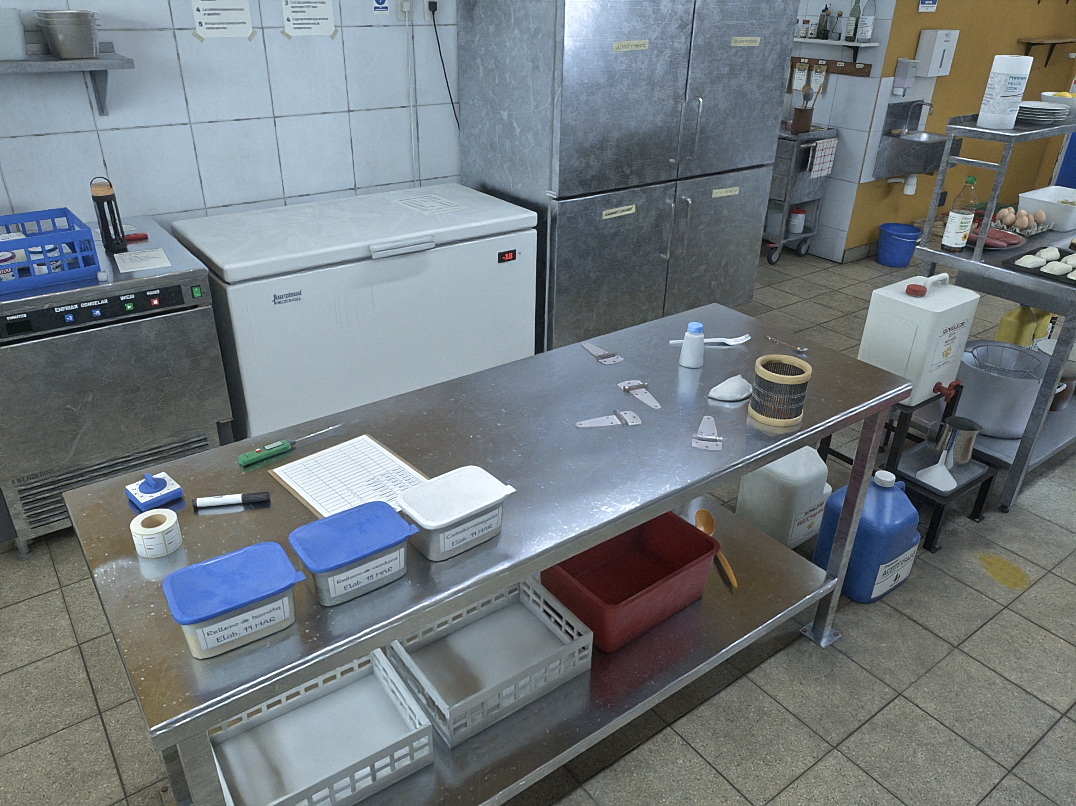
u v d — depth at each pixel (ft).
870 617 8.060
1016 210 20.722
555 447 5.451
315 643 3.810
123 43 9.288
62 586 8.251
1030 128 8.833
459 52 11.627
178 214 10.385
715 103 11.745
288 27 10.284
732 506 9.733
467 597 4.233
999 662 7.553
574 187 10.783
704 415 5.893
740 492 9.137
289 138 10.848
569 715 5.952
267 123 10.601
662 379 6.416
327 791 5.332
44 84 8.994
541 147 10.671
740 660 7.517
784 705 7.057
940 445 9.259
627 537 7.623
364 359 10.090
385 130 11.624
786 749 6.649
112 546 4.425
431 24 11.409
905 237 17.743
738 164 12.576
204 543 4.463
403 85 11.517
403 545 4.480
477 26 11.101
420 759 5.475
